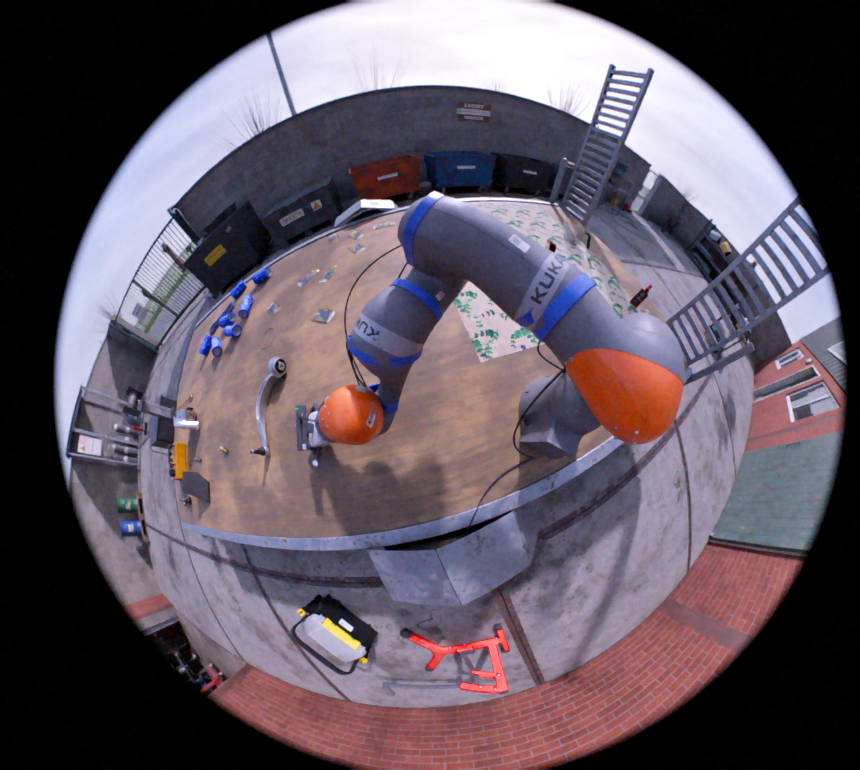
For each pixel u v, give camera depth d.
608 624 0.476
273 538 0.406
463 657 0.448
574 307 0.215
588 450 0.543
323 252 0.885
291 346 0.669
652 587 0.530
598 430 0.564
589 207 0.903
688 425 1.030
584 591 0.678
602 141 0.391
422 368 0.633
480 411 0.590
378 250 0.850
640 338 0.183
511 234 0.217
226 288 1.712
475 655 0.513
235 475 0.479
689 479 0.855
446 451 0.552
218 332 0.737
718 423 0.994
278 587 0.620
